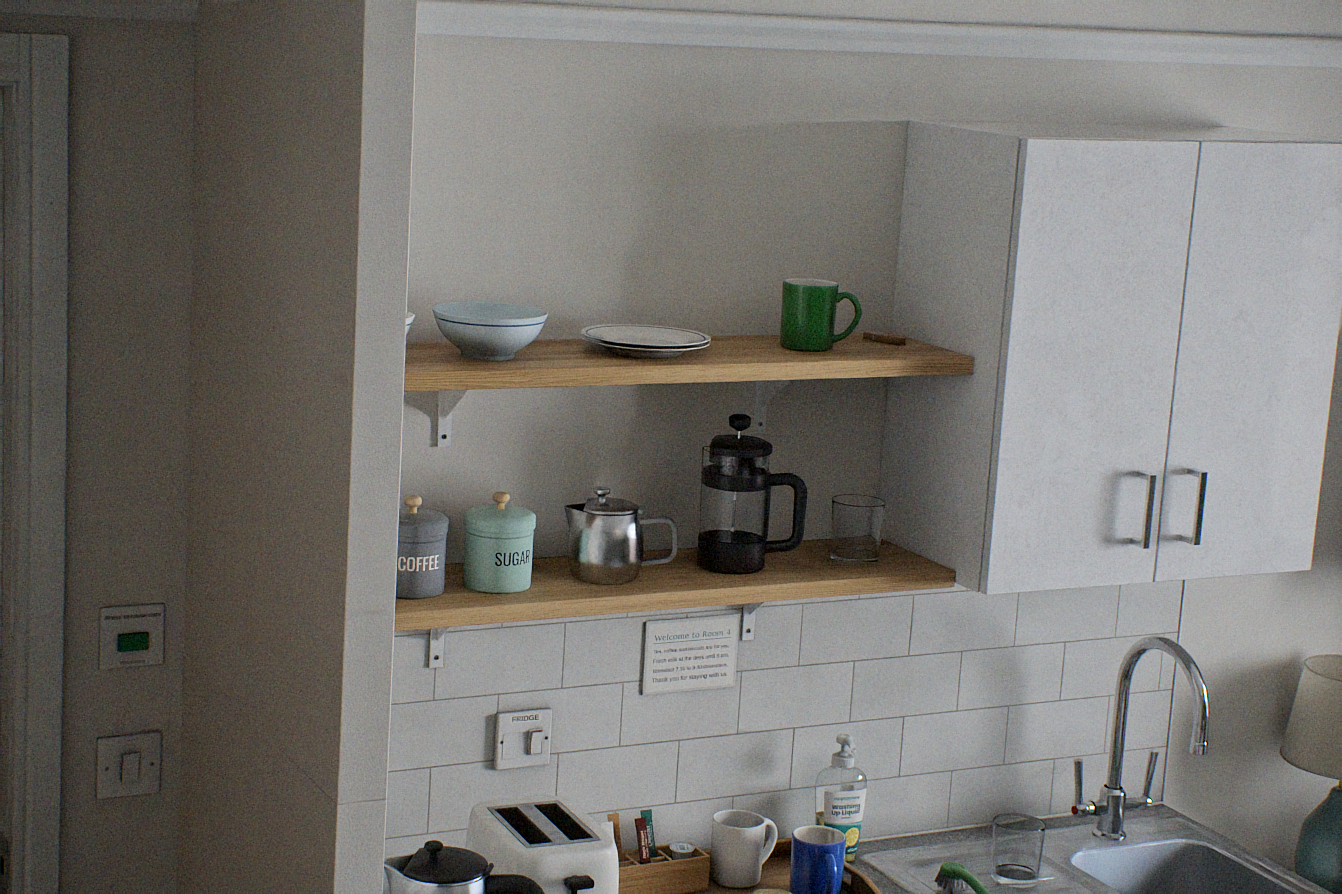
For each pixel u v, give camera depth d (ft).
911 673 12.384
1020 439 11.194
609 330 11.000
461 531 11.086
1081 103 12.164
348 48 8.423
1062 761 12.955
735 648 11.853
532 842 10.710
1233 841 12.805
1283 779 13.740
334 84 8.568
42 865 10.453
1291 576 13.456
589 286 11.126
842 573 11.319
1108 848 12.562
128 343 10.204
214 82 9.850
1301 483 12.025
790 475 11.162
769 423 11.720
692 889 11.561
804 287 11.085
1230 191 11.447
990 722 12.681
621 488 11.421
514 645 11.304
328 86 8.625
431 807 11.281
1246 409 11.769
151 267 10.182
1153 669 13.111
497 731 11.326
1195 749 12.039
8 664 10.289
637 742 11.721
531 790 11.507
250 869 9.811
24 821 10.387
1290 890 12.179
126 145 10.032
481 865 9.812
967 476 11.380
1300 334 11.824
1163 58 12.298
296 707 9.220
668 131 11.147
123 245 10.110
